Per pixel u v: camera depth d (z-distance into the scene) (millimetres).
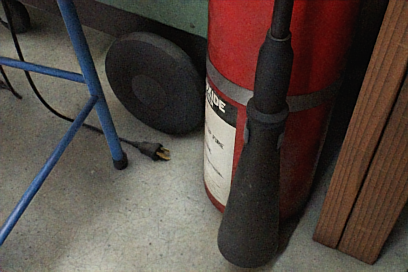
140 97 853
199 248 748
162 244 751
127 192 816
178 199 809
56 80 1003
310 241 760
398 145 567
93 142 890
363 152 597
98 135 902
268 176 577
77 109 947
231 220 646
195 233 766
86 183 827
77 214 785
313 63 548
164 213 790
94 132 907
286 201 735
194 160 866
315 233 746
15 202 798
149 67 794
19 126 913
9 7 1047
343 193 660
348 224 699
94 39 1099
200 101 799
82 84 996
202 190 822
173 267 726
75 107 951
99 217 782
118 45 807
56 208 792
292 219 787
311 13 501
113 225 773
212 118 671
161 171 848
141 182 831
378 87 529
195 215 788
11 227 568
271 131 527
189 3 733
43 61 1043
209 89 651
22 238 754
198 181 835
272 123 514
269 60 466
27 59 1047
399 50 490
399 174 594
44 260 729
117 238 757
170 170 850
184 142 894
